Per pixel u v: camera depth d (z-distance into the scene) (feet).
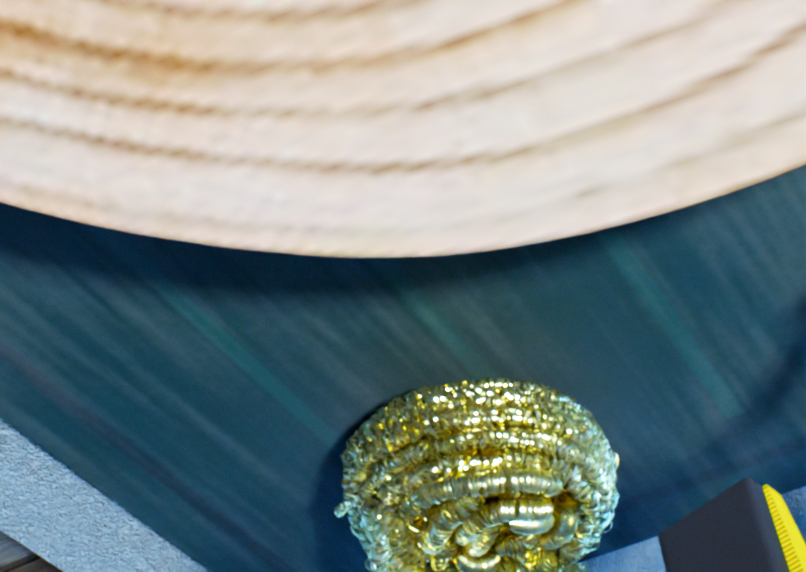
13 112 0.569
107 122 0.574
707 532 0.310
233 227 0.620
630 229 0.765
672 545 0.316
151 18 0.536
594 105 0.572
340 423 0.889
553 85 0.564
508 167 0.597
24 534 0.999
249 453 0.911
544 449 0.804
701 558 0.307
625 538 0.995
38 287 0.790
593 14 0.539
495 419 0.797
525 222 0.621
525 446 0.794
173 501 0.950
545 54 0.552
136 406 0.872
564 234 0.627
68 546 1.012
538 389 0.828
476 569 0.843
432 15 0.537
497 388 0.812
